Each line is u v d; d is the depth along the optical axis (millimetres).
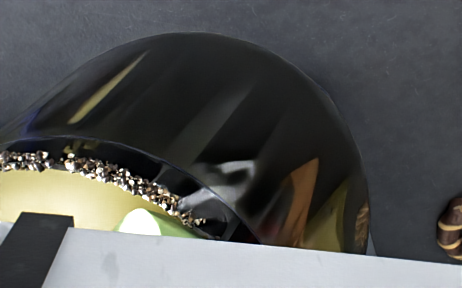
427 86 326
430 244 385
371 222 377
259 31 312
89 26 314
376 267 87
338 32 311
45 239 81
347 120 339
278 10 306
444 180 358
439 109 333
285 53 318
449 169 354
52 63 326
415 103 332
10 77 331
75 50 321
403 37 312
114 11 309
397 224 377
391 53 316
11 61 326
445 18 306
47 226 84
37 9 310
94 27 314
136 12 309
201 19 310
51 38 318
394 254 390
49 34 317
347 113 336
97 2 307
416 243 385
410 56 317
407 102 331
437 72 321
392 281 85
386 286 83
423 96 329
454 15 305
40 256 77
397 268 88
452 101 330
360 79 325
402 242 385
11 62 326
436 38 311
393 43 313
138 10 308
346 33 311
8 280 71
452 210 362
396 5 303
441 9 303
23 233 82
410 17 306
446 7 303
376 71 322
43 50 322
